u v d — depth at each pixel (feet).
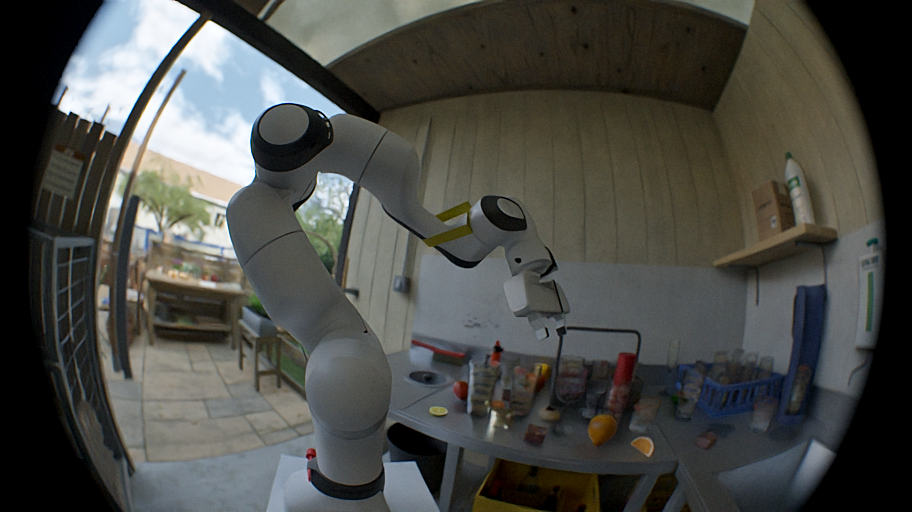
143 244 9.215
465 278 4.001
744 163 1.843
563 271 3.362
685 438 1.060
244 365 6.483
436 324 4.067
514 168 3.996
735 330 1.932
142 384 2.116
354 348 0.812
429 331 4.098
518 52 3.460
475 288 3.896
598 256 3.184
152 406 1.858
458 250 1.693
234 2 1.626
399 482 1.291
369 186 1.283
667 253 2.714
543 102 3.973
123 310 2.115
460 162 4.488
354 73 4.663
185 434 2.007
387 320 4.533
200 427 2.517
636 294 2.834
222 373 5.204
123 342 1.928
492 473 2.304
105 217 0.888
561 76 3.726
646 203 2.958
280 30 3.034
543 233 3.601
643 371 2.527
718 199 2.367
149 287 4.070
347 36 3.525
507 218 1.489
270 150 0.756
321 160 1.067
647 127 3.050
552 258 1.700
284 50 3.097
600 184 3.324
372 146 1.150
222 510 1.064
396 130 5.495
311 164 0.993
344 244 5.434
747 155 1.722
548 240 3.549
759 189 1.264
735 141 1.953
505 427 1.757
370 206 5.311
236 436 2.998
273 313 0.837
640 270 2.863
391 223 4.928
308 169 0.997
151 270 4.877
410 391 2.356
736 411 1.013
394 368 3.015
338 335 0.922
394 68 4.445
